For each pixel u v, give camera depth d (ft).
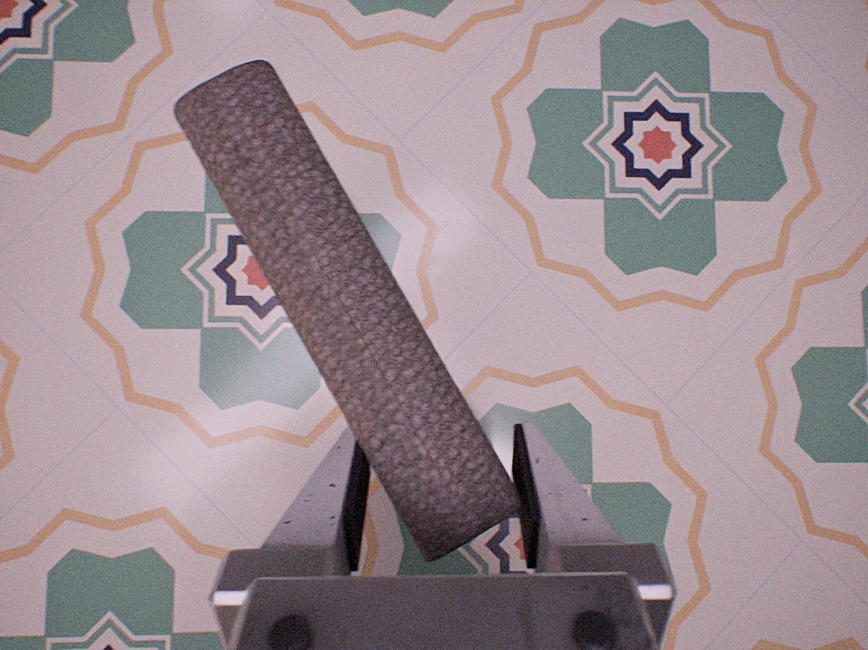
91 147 0.790
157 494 0.759
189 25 0.809
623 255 0.813
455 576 0.299
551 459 0.465
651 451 0.793
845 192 0.835
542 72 0.827
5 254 0.774
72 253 0.778
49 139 0.788
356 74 0.815
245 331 0.780
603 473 0.788
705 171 0.827
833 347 0.816
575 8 0.837
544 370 0.795
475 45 0.826
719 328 0.811
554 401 0.793
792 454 0.802
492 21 0.830
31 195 0.781
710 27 0.844
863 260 0.828
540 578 0.297
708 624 0.779
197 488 0.762
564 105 0.825
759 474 0.798
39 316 0.769
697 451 0.796
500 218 0.808
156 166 0.792
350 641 0.270
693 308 0.811
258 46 0.811
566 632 0.272
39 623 0.741
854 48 0.852
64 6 0.803
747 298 0.816
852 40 0.853
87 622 0.743
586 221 0.814
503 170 0.814
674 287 0.812
